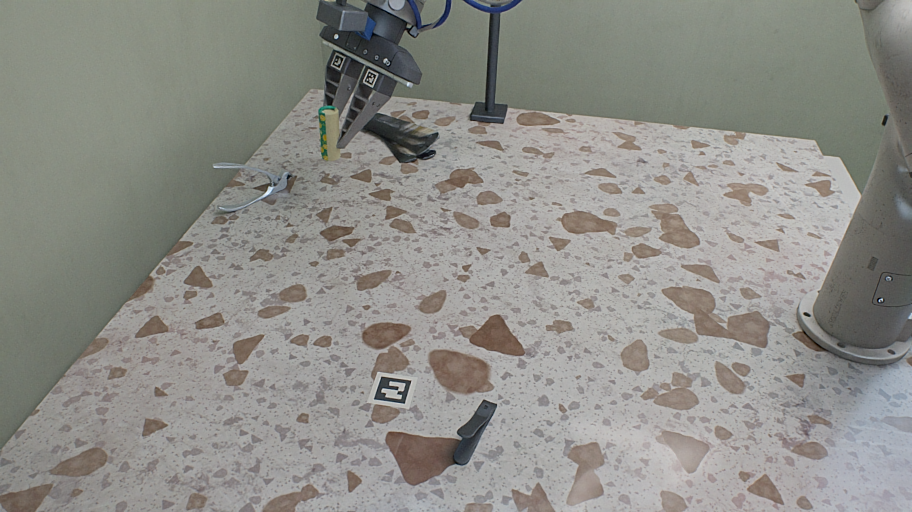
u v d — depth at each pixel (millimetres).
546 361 750
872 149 1571
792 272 889
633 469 639
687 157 1134
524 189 1039
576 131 1200
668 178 1077
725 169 1105
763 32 1461
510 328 791
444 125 1205
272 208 980
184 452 642
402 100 1285
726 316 817
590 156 1128
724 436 673
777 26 1449
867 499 617
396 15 822
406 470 633
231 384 711
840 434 677
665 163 1116
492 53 1164
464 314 808
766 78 1518
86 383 706
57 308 826
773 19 1442
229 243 910
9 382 759
